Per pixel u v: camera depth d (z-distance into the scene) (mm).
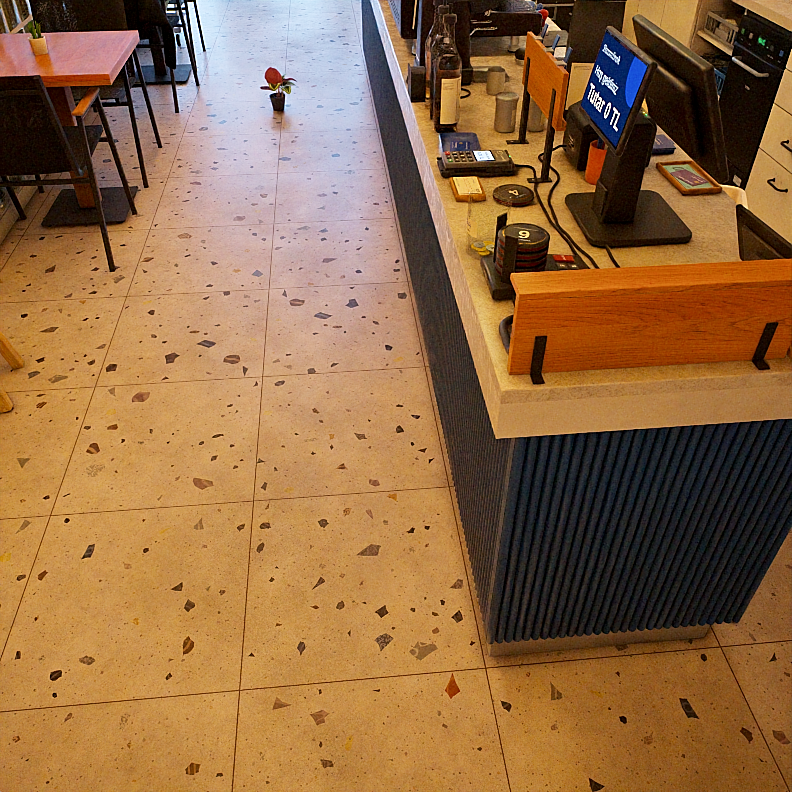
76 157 3087
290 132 4460
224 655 1800
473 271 1469
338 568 1997
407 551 2040
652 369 1224
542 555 1502
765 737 1642
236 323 2897
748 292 1146
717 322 1180
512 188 1729
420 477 2256
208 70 5415
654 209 1638
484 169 1809
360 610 1896
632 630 1732
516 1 2700
